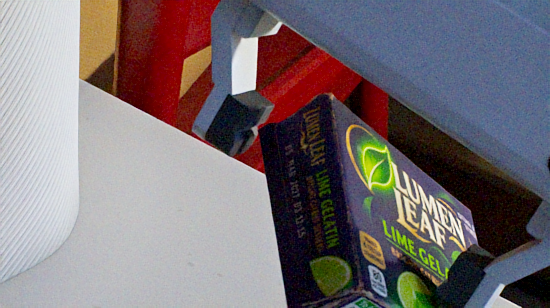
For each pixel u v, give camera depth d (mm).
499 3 411
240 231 706
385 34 424
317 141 448
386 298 420
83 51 1001
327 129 448
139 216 710
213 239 702
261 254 697
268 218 713
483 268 434
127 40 789
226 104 455
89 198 716
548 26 409
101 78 1042
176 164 734
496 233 1653
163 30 776
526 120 412
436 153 1557
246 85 463
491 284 431
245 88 463
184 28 787
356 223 428
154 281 683
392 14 422
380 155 464
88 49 1006
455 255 479
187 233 704
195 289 680
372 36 425
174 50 796
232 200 720
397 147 1656
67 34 633
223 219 711
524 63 410
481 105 416
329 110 452
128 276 684
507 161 416
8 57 593
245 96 460
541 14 409
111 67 1050
